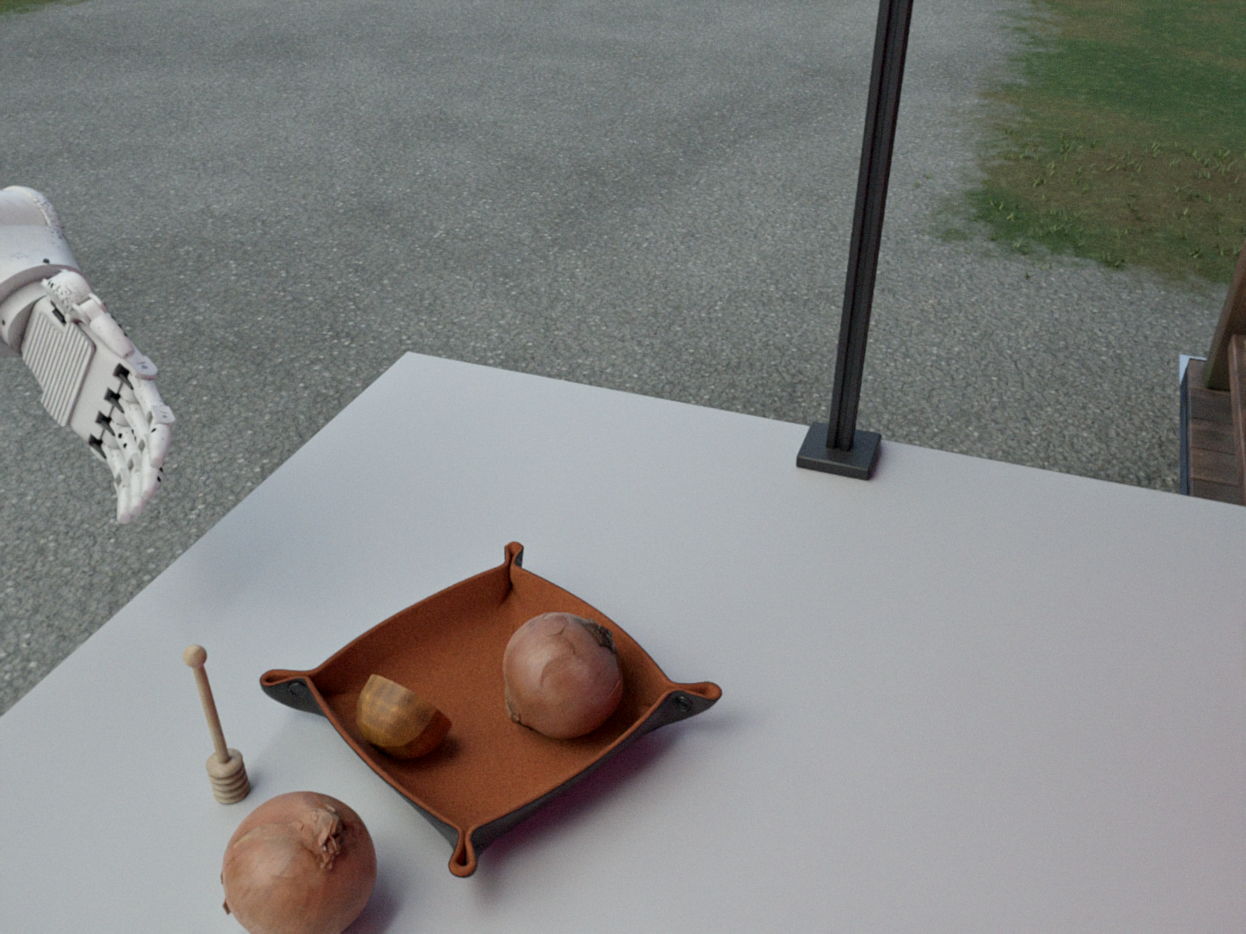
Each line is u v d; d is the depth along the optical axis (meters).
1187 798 0.678
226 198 3.581
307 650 0.778
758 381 2.646
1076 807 0.672
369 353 2.750
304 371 2.676
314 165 3.834
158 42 5.136
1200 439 2.448
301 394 2.588
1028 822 0.663
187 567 0.851
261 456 2.378
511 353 2.753
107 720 0.725
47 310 0.766
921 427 2.482
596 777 0.688
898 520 0.903
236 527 0.892
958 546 0.876
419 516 0.905
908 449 0.988
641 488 0.938
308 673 0.706
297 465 0.964
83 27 5.345
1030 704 0.740
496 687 0.744
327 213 3.484
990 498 0.928
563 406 1.045
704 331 2.852
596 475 0.953
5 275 0.761
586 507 0.916
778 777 0.689
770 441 0.998
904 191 3.657
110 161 3.850
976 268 3.170
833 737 0.715
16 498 2.251
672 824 0.660
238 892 0.562
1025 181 3.733
